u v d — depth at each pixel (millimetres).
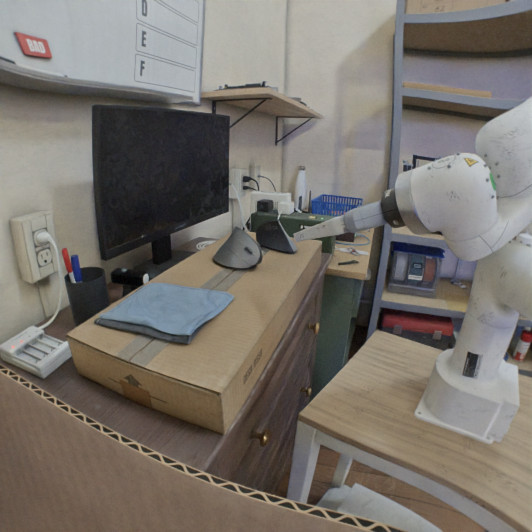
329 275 1062
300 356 826
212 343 409
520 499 302
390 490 954
